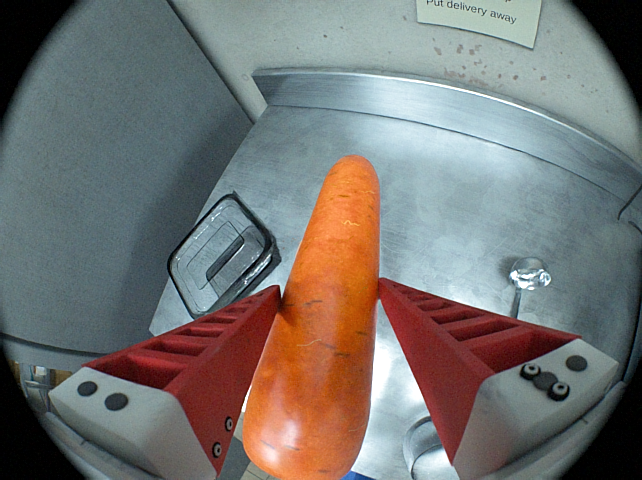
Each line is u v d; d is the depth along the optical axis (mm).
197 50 423
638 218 223
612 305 213
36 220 236
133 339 488
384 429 272
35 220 234
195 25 383
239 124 632
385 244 369
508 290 294
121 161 376
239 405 52
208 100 513
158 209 492
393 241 367
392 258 359
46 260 265
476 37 240
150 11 278
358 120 471
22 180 192
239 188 487
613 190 257
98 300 388
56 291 290
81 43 195
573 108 229
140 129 390
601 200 274
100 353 412
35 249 240
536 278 273
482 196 352
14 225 190
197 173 565
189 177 546
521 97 283
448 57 296
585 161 269
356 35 329
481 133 375
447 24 241
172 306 432
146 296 511
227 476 985
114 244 408
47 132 214
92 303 374
